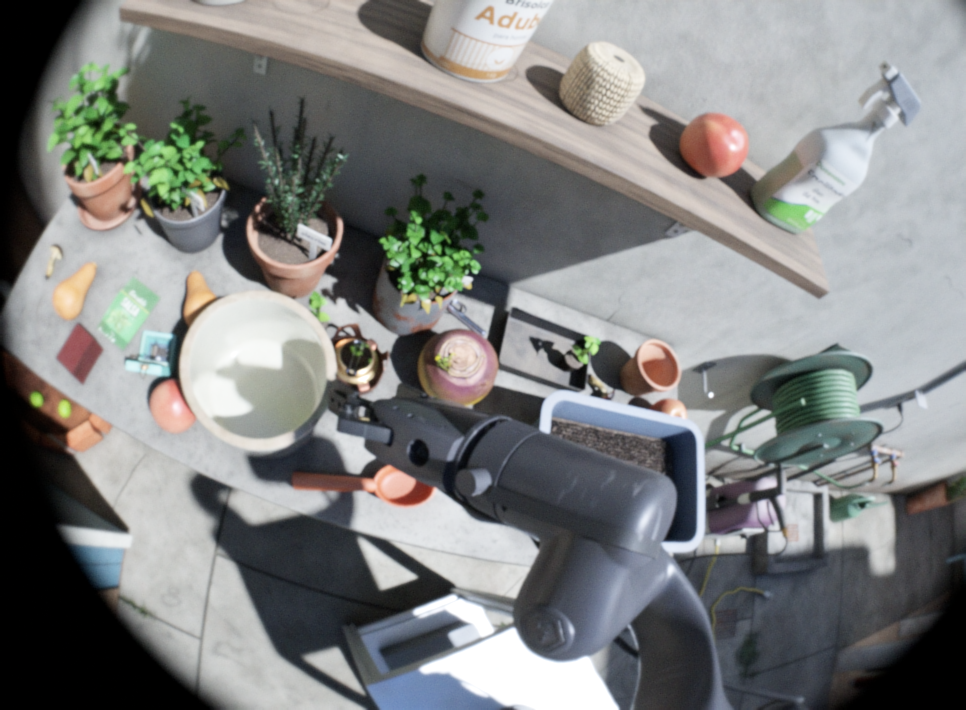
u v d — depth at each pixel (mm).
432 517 658
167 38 519
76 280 504
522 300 939
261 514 1174
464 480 295
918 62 418
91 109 457
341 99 630
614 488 263
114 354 534
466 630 1043
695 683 238
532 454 301
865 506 2033
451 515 672
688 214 483
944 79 419
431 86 407
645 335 1043
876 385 1139
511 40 400
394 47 418
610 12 489
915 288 777
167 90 607
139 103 626
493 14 367
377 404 365
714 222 488
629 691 1272
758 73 514
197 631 847
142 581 838
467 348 709
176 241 638
